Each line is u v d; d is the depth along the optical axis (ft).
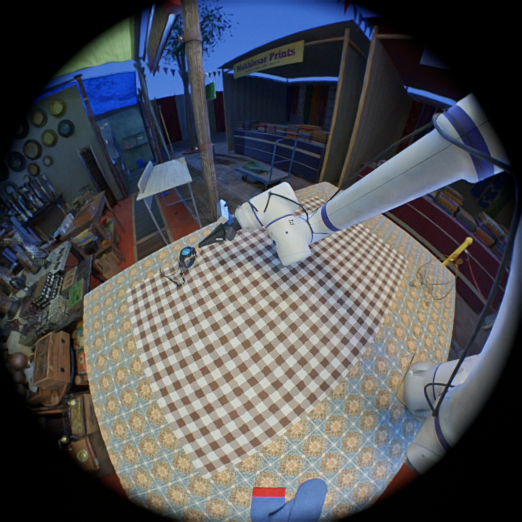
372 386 1.052
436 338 1.199
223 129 30.894
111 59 2.560
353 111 5.857
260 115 13.500
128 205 8.440
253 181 9.447
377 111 4.697
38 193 3.916
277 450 0.767
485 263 2.510
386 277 1.905
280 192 1.435
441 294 1.611
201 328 1.535
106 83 3.811
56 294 2.124
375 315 1.559
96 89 3.789
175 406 0.992
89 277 2.700
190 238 2.417
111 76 3.516
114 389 0.964
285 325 1.566
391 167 0.669
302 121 13.847
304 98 11.478
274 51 4.567
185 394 1.084
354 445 0.696
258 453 0.752
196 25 0.706
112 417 0.760
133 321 1.510
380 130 6.179
